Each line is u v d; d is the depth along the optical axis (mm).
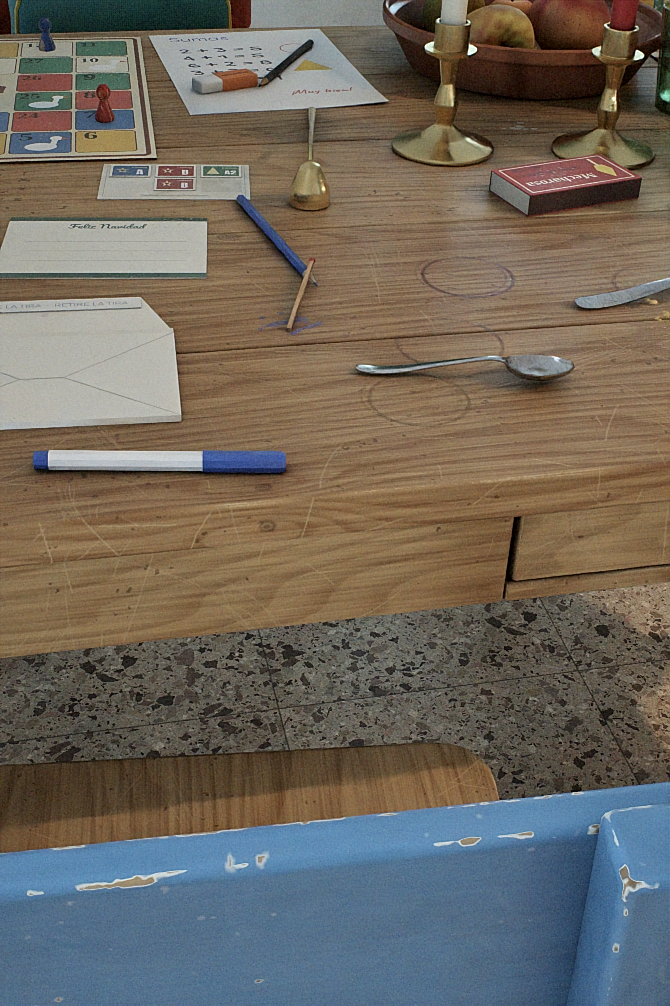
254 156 1098
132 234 954
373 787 920
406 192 1044
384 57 1347
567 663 1705
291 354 816
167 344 812
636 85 1302
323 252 943
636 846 301
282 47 1361
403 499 703
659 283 897
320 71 1297
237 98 1219
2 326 831
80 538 672
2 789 906
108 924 315
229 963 333
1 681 1638
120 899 309
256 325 846
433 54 1068
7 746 1548
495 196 1044
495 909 330
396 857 312
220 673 1666
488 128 1178
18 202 999
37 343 807
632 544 831
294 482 699
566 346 838
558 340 845
